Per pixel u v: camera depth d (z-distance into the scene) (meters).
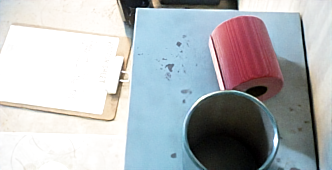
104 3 1.284
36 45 1.219
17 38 1.230
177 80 0.541
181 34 0.571
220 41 0.507
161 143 0.506
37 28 1.245
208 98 0.425
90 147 0.933
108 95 1.151
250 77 0.473
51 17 1.265
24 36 1.232
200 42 0.565
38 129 1.116
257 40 0.492
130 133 0.512
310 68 0.538
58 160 0.921
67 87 1.161
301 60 0.551
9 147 0.935
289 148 0.502
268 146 0.431
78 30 1.245
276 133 0.407
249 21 0.503
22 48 1.215
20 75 1.179
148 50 0.561
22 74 1.180
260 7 0.895
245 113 0.448
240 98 0.430
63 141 0.940
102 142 0.937
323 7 0.495
